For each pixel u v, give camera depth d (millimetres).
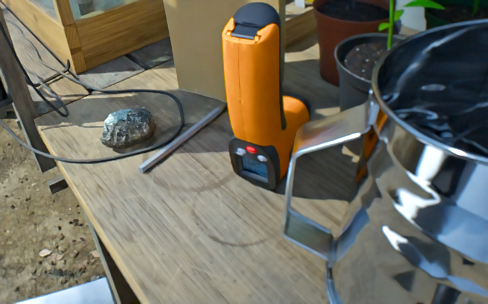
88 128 423
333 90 372
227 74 232
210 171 323
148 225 289
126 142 372
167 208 300
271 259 233
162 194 314
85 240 1177
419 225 118
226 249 251
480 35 154
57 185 1102
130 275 253
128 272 256
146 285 243
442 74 172
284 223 203
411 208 121
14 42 714
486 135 171
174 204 301
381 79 168
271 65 218
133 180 337
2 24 408
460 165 98
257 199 282
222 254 249
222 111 390
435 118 186
